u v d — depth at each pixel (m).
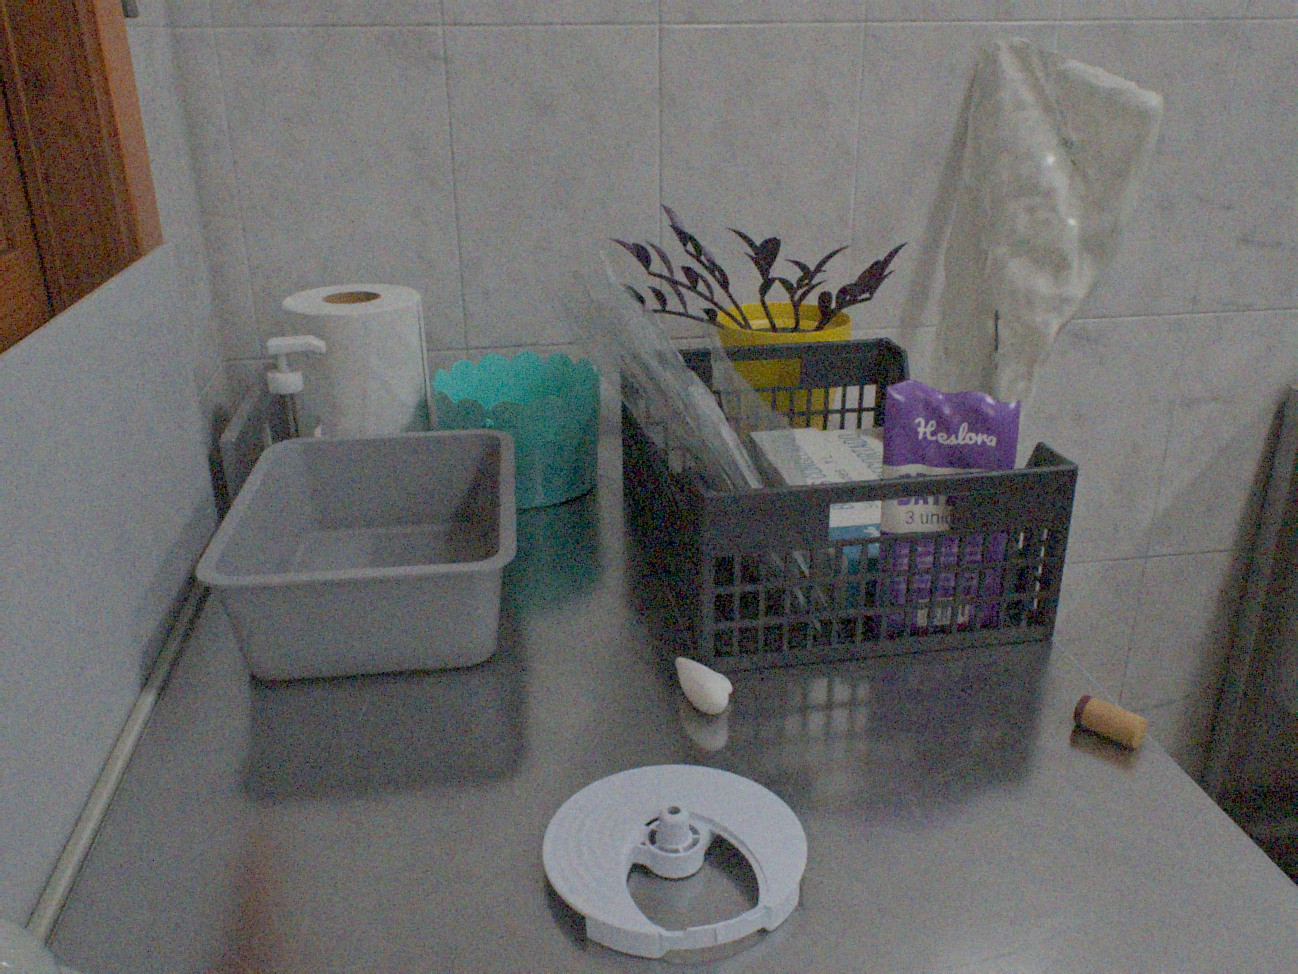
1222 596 1.731
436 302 1.367
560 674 0.870
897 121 1.371
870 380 1.227
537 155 1.319
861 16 1.317
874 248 1.428
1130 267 1.494
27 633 0.650
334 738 0.793
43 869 0.650
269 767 0.762
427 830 0.700
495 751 0.777
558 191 1.339
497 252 1.355
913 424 0.847
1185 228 1.485
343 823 0.707
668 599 0.983
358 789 0.739
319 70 1.248
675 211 1.370
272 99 1.251
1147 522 1.656
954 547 0.882
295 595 0.823
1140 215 1.468
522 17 1.260
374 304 1.189
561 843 0.666
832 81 1.340
